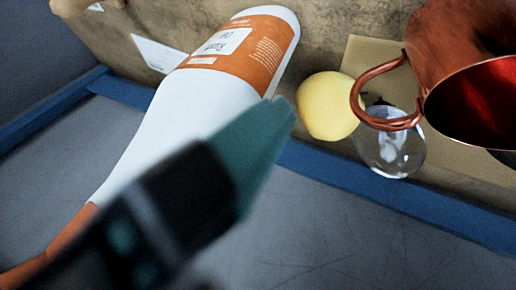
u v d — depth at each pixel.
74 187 0.348
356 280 0.274
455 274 0.282
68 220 0.313
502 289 0.273
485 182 0.298
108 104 0.485
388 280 0.275
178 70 0.146
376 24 0.193
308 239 0.306
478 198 0.334
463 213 0.306
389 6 0.177
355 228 0.318
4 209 0.321
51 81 0.498
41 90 0.484
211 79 0.124
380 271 0.282
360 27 0.200
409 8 0.173
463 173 0.301
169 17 0.297
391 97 0.249
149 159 0.100
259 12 0.201
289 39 0.184
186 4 0.265
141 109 0.435
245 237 0.305
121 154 0.394
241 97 0.121
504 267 0.289
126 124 0.445
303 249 0.297
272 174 0.375
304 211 0.333
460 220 0.300
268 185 0.361
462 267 0.288
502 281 0.278
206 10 0.260
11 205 0.325
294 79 0.292
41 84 0.481
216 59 0.140
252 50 0.147
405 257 0.294
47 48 0.477
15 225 0.306
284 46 0.173
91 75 0.499
